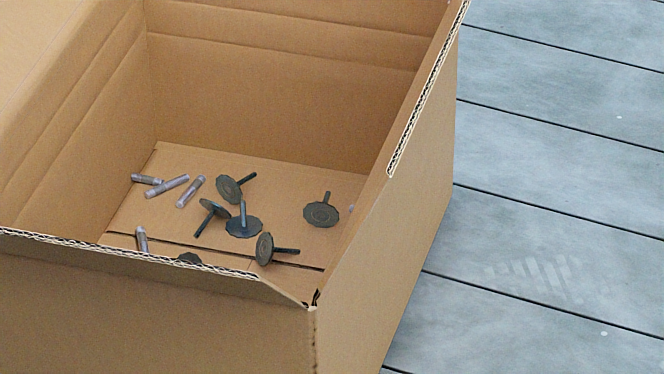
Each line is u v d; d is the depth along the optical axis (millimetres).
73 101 1809
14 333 1619
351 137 1991
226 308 1516
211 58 1968
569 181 2026
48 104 1750
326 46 1913
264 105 1995
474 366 1814
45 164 1772
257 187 2011
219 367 1571
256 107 2000
